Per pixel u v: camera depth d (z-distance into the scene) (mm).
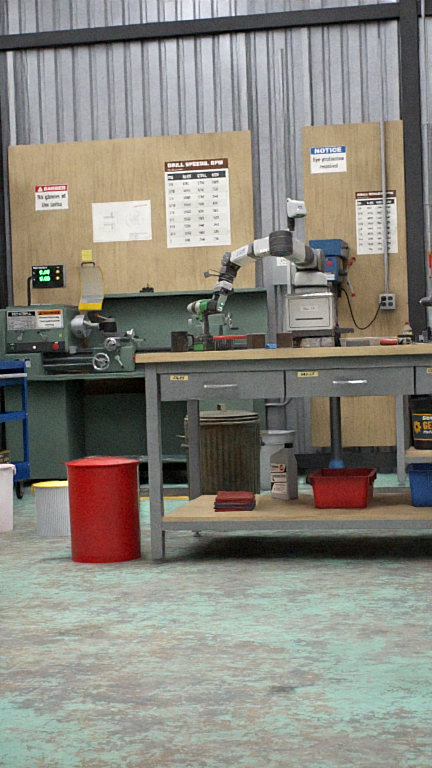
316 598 4781
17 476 8245
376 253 9180
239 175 9349
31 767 2928
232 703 3402
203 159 9395
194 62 9471
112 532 5746
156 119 9540
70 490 5818
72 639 4230
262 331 9278
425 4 9074
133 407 9368
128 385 9560
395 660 3805
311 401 9305
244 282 9368
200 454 6471
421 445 8779
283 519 5570
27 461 8405
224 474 6717
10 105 9678
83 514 5759
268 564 5567
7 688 3633
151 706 3399
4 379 8041
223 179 9372
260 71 9381
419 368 5446
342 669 3720
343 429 9268
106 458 5864
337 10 9192
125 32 9490
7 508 6886
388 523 5484
